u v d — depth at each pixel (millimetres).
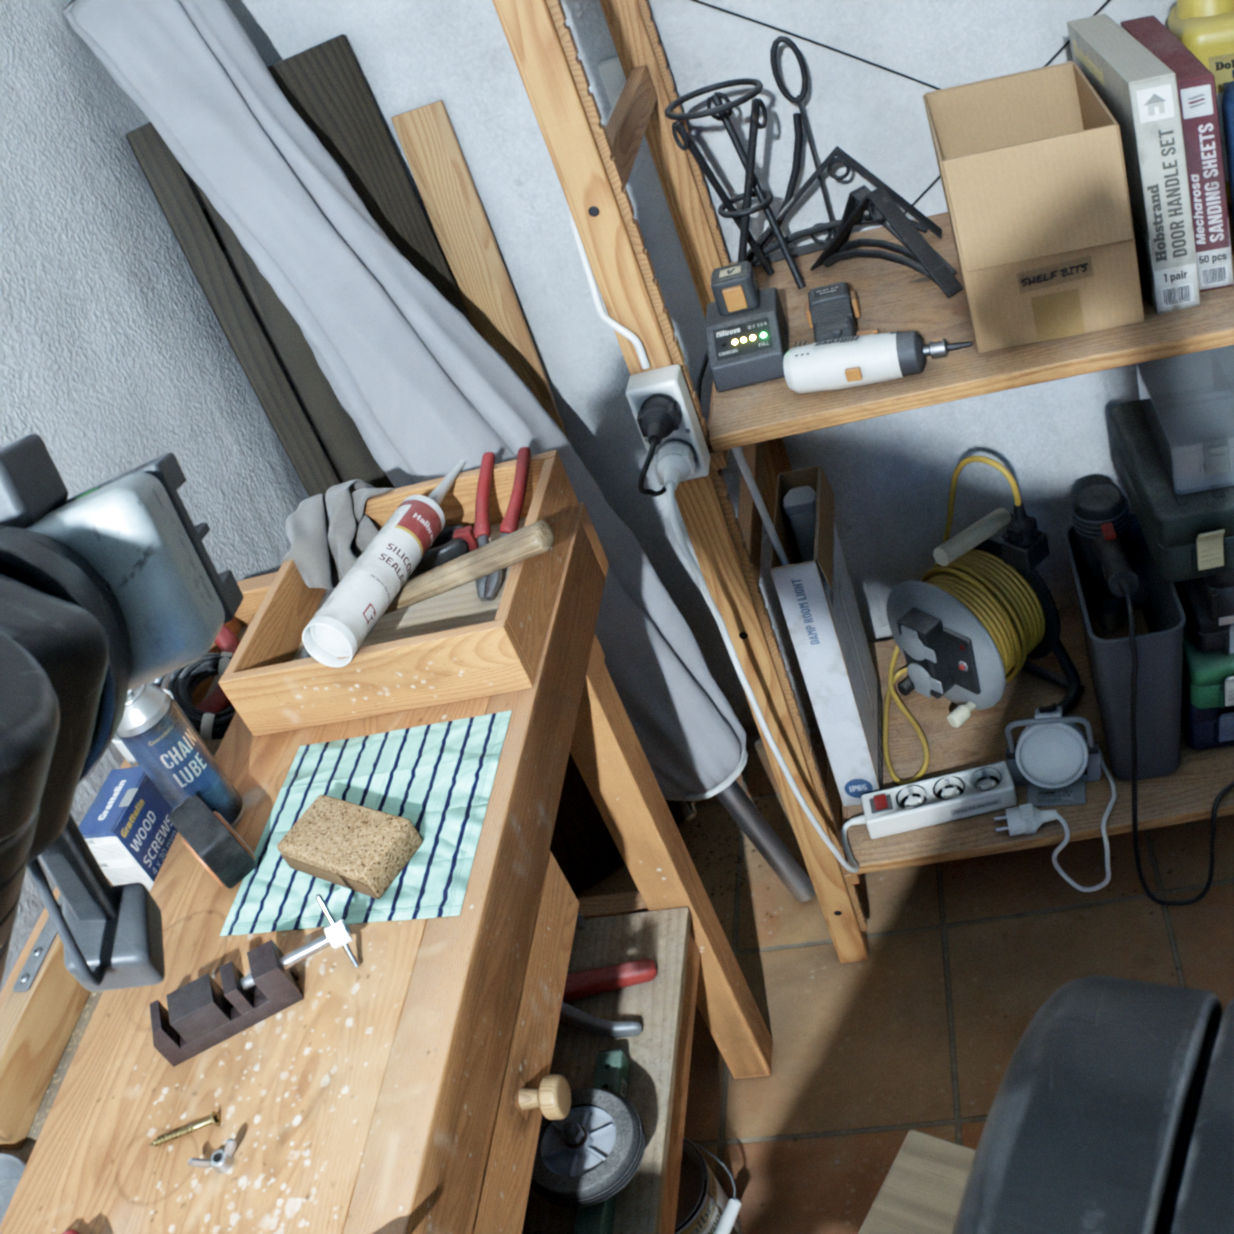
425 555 1273
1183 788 1558
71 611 258
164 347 1452
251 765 1134
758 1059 1646
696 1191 1395
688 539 1973
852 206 1442
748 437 1252
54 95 1298
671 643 1713
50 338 1249
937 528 1911
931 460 1837
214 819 971
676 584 2032
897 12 1436
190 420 1486
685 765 1742
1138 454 1430
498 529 1313
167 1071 861
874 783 1698
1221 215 1131
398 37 1518
